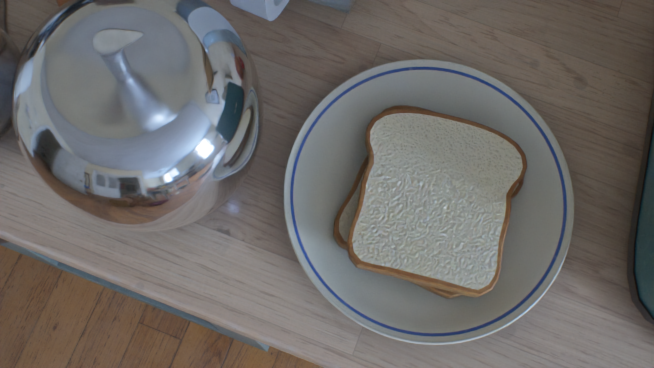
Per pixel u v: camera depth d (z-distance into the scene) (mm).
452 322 466
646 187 484
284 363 1307
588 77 535
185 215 423
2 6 538
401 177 475
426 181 474
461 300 475
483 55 538
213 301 480
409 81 514
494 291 476
